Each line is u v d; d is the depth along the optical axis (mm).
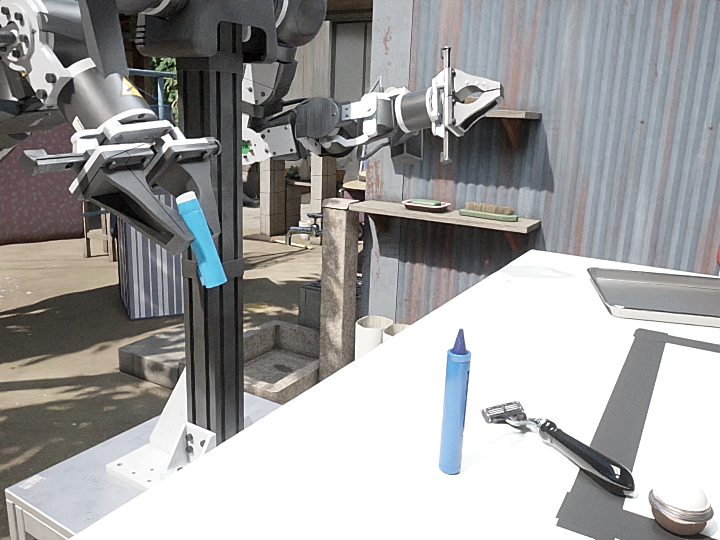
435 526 410
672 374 675
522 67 1715
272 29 822
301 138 948
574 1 1619
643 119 1585
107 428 1982
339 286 2029
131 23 7551
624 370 680
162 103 3684
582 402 599
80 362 2476
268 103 969
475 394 608
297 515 415
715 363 711
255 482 450
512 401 569
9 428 1955
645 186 1610
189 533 393
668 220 1599
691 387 643
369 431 529
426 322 814
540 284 1024
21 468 1745
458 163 1870
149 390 2259
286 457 485
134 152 419
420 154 1017
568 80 1660
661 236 1616
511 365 683
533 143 1744
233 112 837
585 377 658
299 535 396
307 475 462
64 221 3146
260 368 2394
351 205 1917
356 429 532
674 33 1518
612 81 1609
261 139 970
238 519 409
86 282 3577
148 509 415
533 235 1792
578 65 1646
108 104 431
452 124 853
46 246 4419
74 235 3228
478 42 1770
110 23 443
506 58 1735
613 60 1596
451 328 794
